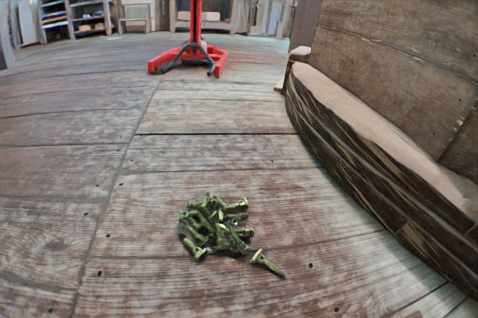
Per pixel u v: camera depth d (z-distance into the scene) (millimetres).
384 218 452
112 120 741
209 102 928
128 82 1077
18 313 216
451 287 322
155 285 324
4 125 657
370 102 571
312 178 589
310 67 897
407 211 393
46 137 619
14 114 731
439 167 360
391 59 473
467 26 245
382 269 373
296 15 1925
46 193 439
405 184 391
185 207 470
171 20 2859
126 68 1291
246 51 2034
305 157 669
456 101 313
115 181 509
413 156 382
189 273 350
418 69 396
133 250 371
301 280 355
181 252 383
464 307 274
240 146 682
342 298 328
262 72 1423
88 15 2650
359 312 305
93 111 786
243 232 404
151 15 2955
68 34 2920
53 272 300
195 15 1197
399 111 468
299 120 757
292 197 525
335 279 358
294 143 728
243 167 602
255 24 3198
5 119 696
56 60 1534
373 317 297
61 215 400
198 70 1325
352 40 617
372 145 449
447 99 333
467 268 290
